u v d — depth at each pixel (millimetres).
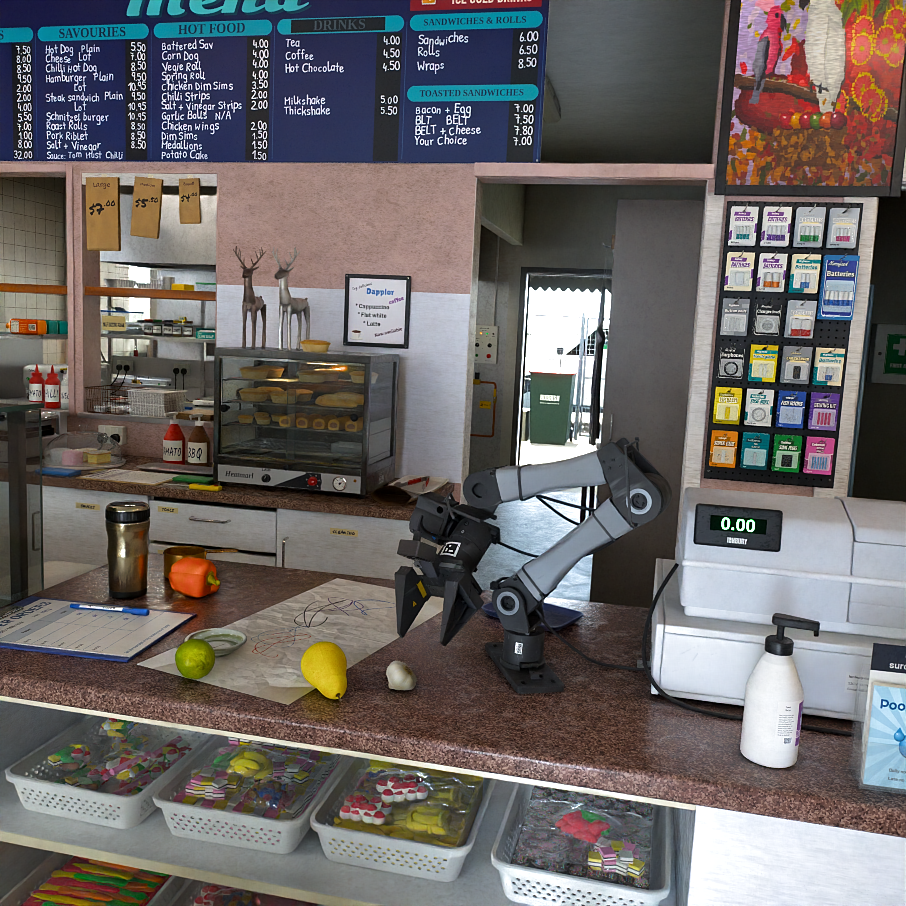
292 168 3486
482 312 8415
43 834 1371
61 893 1535
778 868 1080
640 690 1336
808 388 3136
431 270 3410
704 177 3130
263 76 3458
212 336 6071
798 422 3122
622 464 1258
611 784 1094
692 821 1129
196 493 3082
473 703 1261
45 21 3638
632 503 1259
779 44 3022
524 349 8566
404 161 3373
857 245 3045
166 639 1454
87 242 3702
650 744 1159
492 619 1634
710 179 3145
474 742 1141
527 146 3264
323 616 1603
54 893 1541
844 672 1242
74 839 1362
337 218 3469
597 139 7186
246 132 3501
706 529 1309
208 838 1366
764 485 3228
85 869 1601
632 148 7463
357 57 3366
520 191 7890
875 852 1051
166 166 3604
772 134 3061
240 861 1326
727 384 3196
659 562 1651
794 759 1114
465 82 3287
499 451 8539
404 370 3478
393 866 1308
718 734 1198
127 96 3596
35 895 1536
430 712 1224
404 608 1358
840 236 2999
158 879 1593
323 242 3494
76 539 3237
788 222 3029
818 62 3002
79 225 3724
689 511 1334
